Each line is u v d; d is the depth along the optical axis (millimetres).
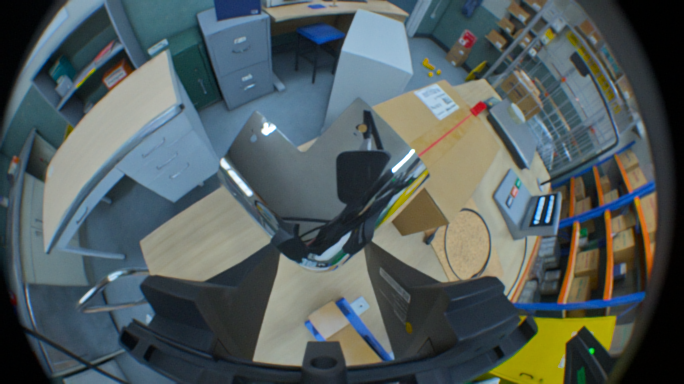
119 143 419
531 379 382
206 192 1151
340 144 79
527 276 1283
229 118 1358
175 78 549
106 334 446
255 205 88
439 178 274
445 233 406
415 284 70
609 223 491
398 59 782
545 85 1394
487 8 1410
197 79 1064
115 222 890
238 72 1110
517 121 598
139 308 758
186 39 820
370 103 1004
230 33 801
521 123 598
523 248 458
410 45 2313
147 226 972
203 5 781
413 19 2134
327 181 81
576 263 755
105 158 387
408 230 358
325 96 1588
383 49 791
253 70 1177
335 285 338
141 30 576
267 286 93
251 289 75
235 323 59
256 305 79
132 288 790
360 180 79
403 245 387
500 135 598
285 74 1609
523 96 742
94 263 704
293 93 1541
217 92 1300
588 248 770
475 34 1903
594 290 492
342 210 81
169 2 562
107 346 383
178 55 790
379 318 329
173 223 311
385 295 87
